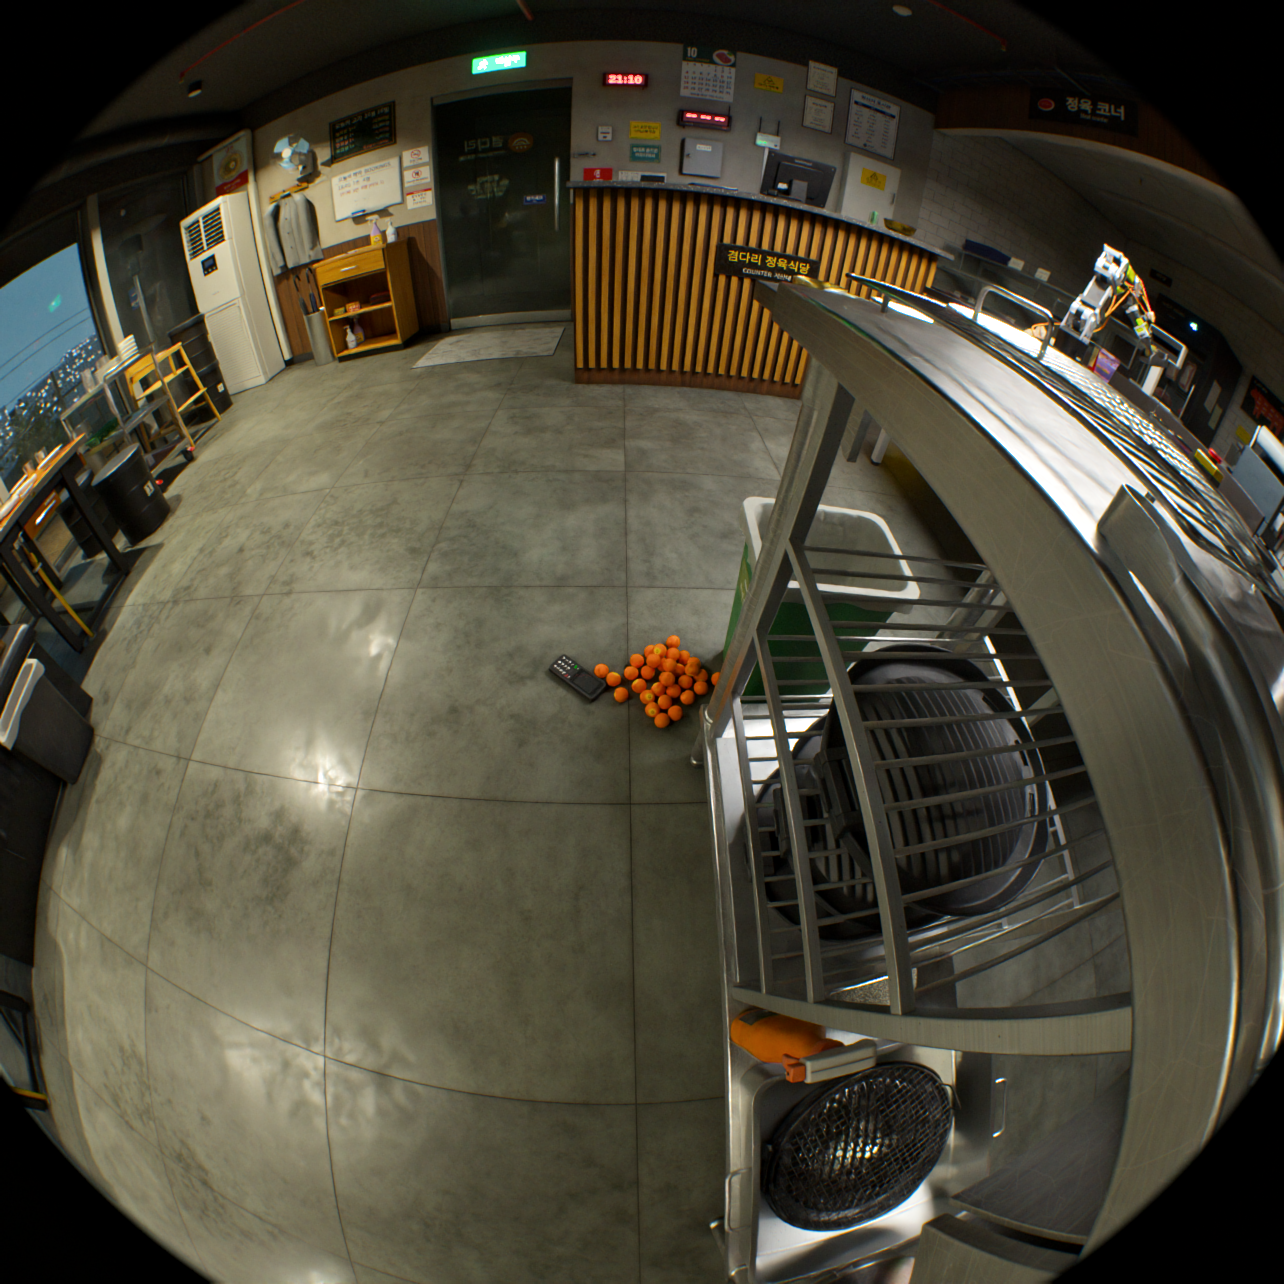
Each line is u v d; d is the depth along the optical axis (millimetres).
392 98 1208
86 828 640
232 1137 303
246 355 2415
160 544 1401
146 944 530
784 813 504
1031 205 1495
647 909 775
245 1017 519
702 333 1904
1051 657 104
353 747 933
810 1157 335
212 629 1115
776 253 1530
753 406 2068
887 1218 230
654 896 790
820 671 912
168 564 1313
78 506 904
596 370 2087
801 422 365
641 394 2074
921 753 409
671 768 950
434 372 2334
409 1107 491
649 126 1709
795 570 410
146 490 1352
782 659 514
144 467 1312
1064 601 98
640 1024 642
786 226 1429
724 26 894
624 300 1784
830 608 743
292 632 1121
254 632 1115
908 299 215
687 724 1014
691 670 1039
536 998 662
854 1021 230
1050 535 101
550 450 1697
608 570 1293
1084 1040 65
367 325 2767
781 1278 155
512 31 900
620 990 680
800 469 394
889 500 1632
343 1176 343
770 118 1572
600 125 1698
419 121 1453
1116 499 84
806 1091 423
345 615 1165
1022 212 1597
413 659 1087
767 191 1263
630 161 1951
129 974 457
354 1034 564
